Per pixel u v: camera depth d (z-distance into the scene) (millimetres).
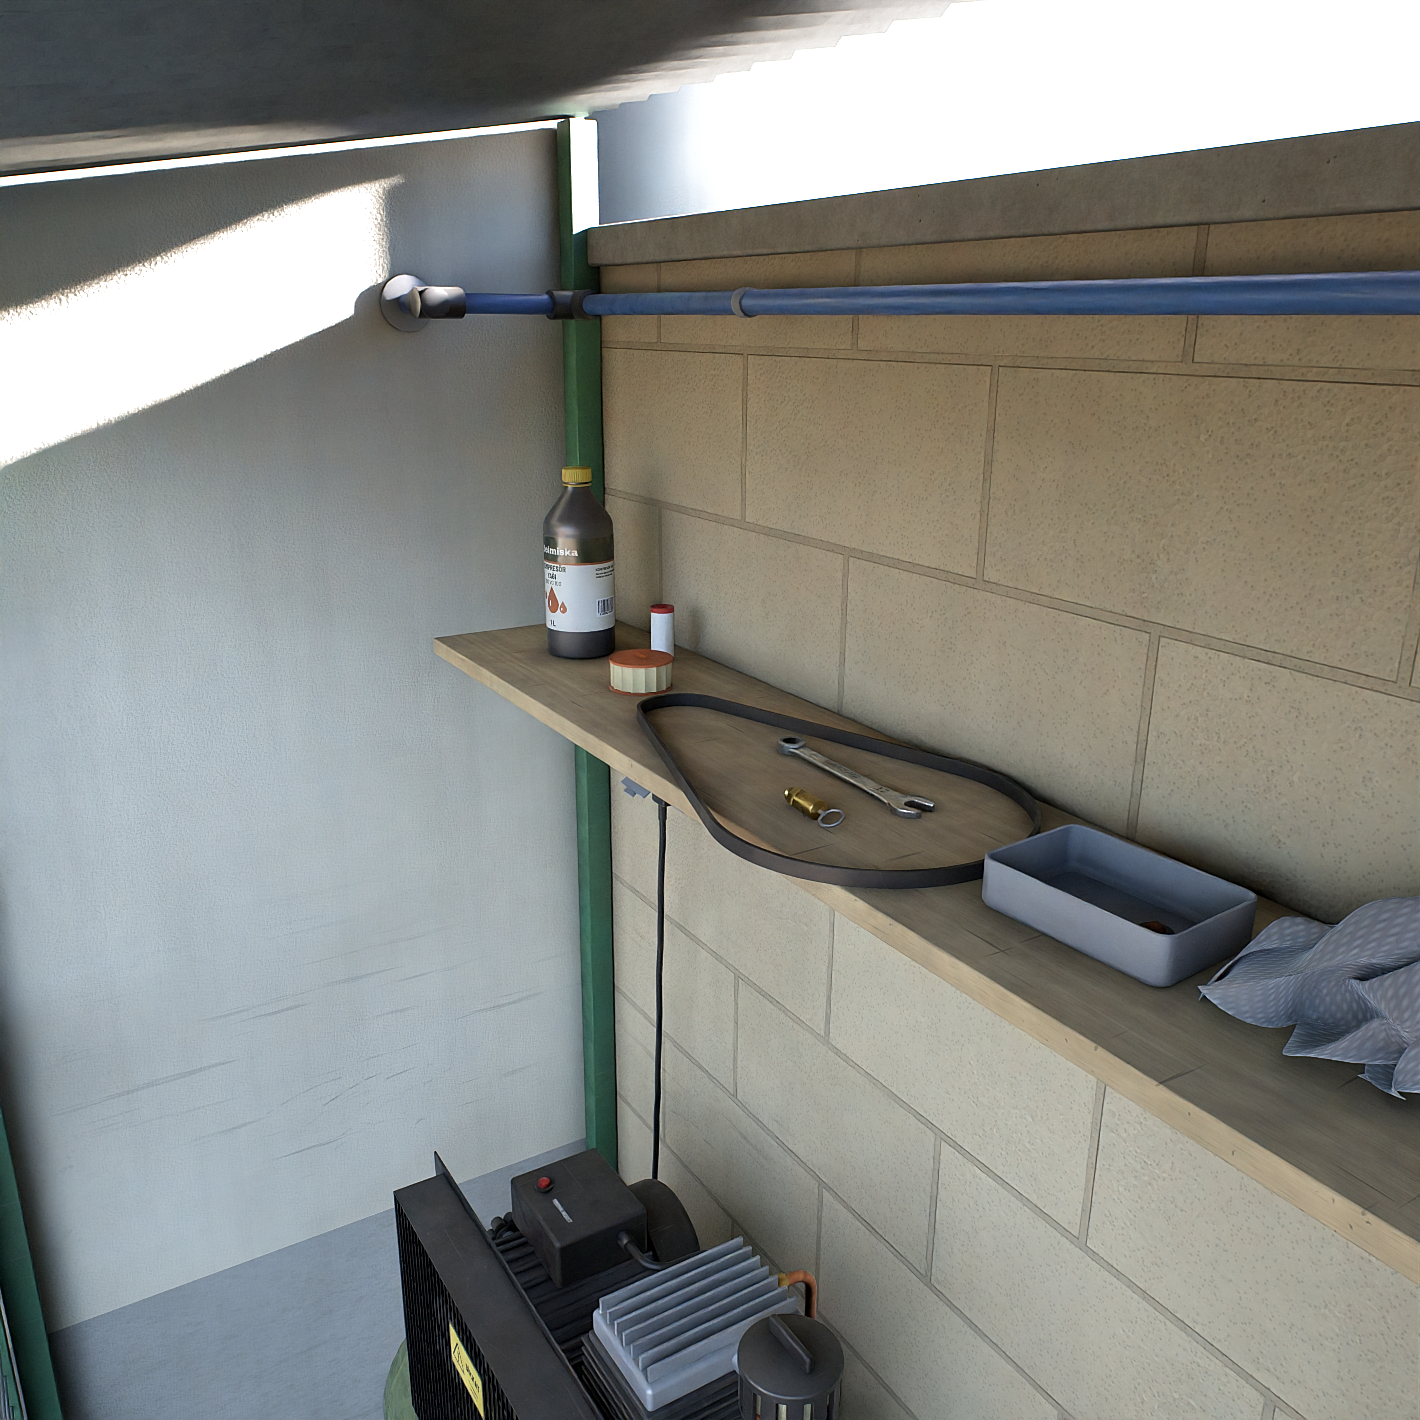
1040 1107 1180
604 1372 1172
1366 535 822
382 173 1523
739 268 1388
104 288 1397
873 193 1152
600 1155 1561
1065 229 970
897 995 1347
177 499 1496
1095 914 822
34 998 1560
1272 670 897
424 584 1690
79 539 1451
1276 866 919
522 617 1782
